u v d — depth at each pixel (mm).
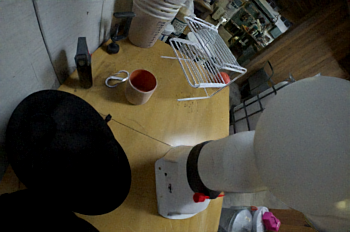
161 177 315
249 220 942
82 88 300
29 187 93
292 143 54
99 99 317
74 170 120
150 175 313
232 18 4359
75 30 217
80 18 207
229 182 171
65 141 119
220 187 193
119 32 444
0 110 109
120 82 367
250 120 1364
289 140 56
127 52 426
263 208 1074
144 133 351
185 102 474
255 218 994
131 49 442
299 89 61
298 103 57
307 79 61
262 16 3834
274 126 69
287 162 55
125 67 399
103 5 251
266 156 72
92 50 346
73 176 118
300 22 1267
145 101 363
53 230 104
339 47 1177
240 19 4285
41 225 95
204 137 457
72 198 120
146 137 349
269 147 70
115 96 345
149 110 386
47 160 100
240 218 910
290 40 1559
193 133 438
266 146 73
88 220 196
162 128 386
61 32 180
